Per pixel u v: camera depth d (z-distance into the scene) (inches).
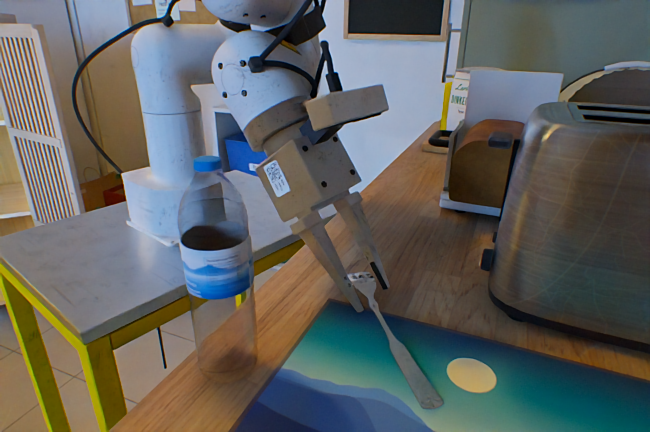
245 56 15.78
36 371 27.24
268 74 15.84
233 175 35.21
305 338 15.32
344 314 16.63
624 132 12.98
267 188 17.08
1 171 77.90
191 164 24.17
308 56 18.02
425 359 14.43
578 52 44.90
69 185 56.99
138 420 12.24
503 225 16.42
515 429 11.95
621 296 14.33
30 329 26.29
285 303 17.50
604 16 42.99
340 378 13.60
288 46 17.18
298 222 15.83
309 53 18.07
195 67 22.73
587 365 14.27
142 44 21.43
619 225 13.63
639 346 14.67
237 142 80.95
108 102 105.57
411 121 78.13
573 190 13.91
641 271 13.82
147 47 21.41
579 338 15.75
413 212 26.30
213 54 23.10
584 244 14.25
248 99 15.99
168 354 66.33
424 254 21.44
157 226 24.47
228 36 23.67
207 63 23.06
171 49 21.71
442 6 68.86
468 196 23.21
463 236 23.35
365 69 78.01
